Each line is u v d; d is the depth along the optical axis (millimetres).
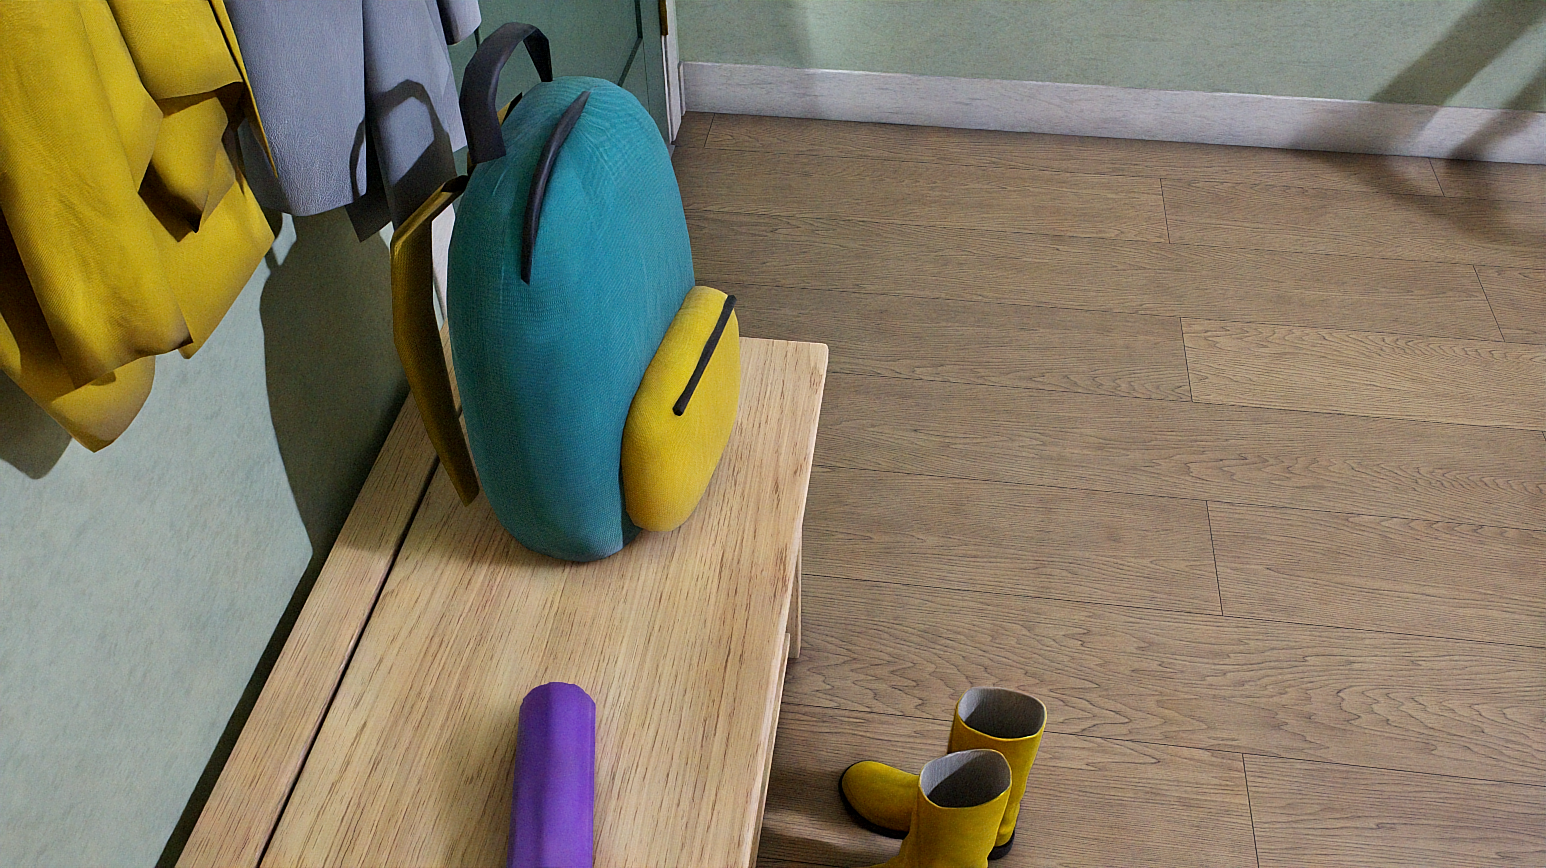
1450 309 1841
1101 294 1874
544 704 798
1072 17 2039
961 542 1538
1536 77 2007
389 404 1090
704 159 2139
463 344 794
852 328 1824
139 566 749
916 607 1469
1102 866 1243
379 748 833
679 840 785
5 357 546
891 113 2198
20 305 549
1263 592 1480
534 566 940
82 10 497
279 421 901
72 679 696
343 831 791
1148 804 1290
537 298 759
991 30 2074
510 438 829
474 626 902
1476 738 1340
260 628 900
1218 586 1487
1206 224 1995
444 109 878
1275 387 1728
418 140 852
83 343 552
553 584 928
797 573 1311
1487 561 1510
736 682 866
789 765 1325
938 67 2133
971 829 1073
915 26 2086
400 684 868
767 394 1070
